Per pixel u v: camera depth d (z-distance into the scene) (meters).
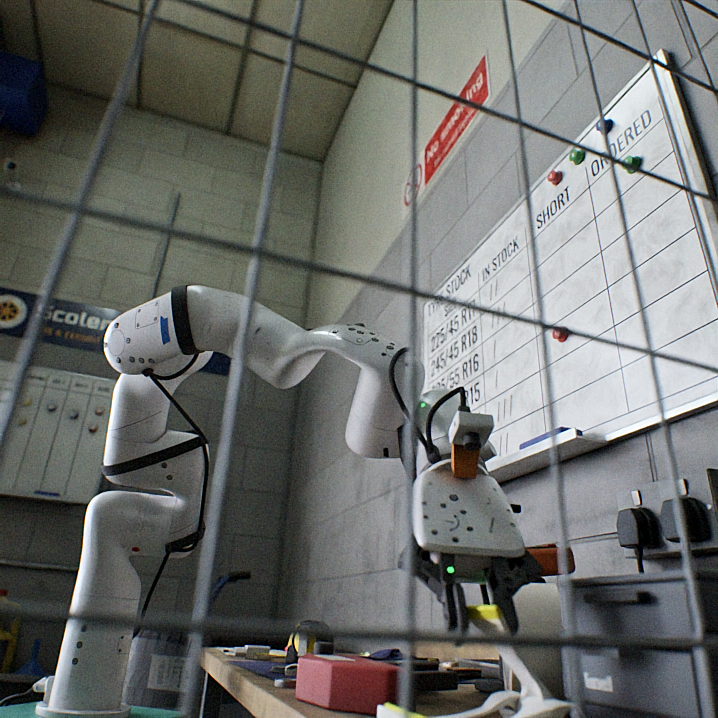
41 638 2.267
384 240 2.164
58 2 2.888
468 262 1.407
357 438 0.648
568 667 0.463
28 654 2.229
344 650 1.716
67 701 0.715
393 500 1.590
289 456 2.967
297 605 2.317
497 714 0.492
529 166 1.236
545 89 1.231
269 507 2.823
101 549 0.799
